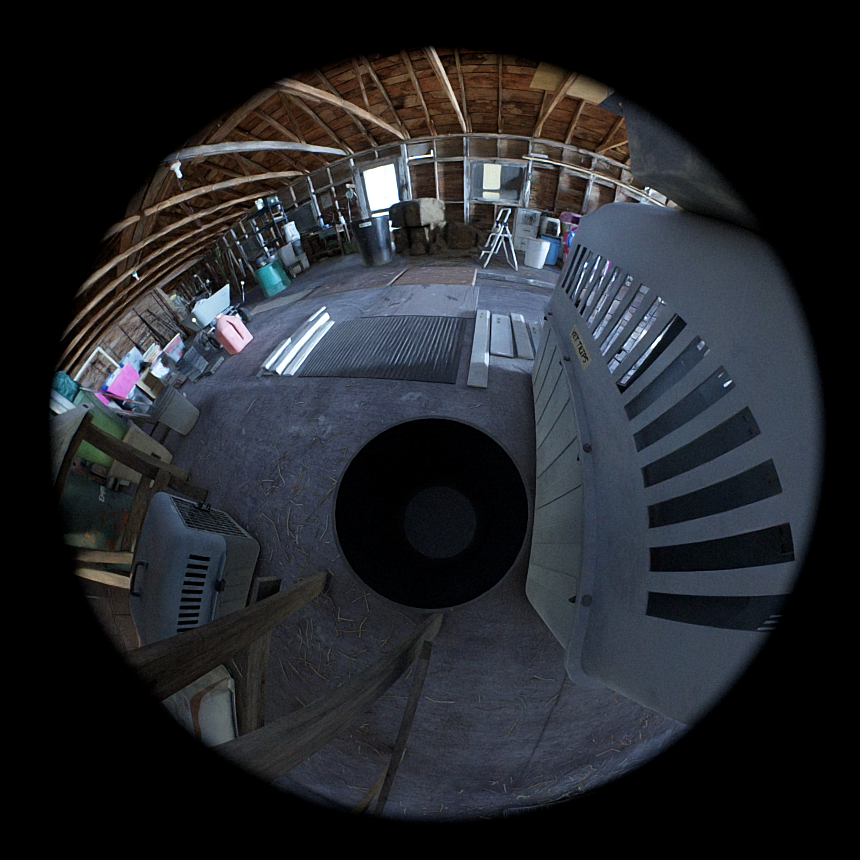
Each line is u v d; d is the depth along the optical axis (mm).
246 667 136
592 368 309
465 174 1829
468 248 2400
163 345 2449
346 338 1135
